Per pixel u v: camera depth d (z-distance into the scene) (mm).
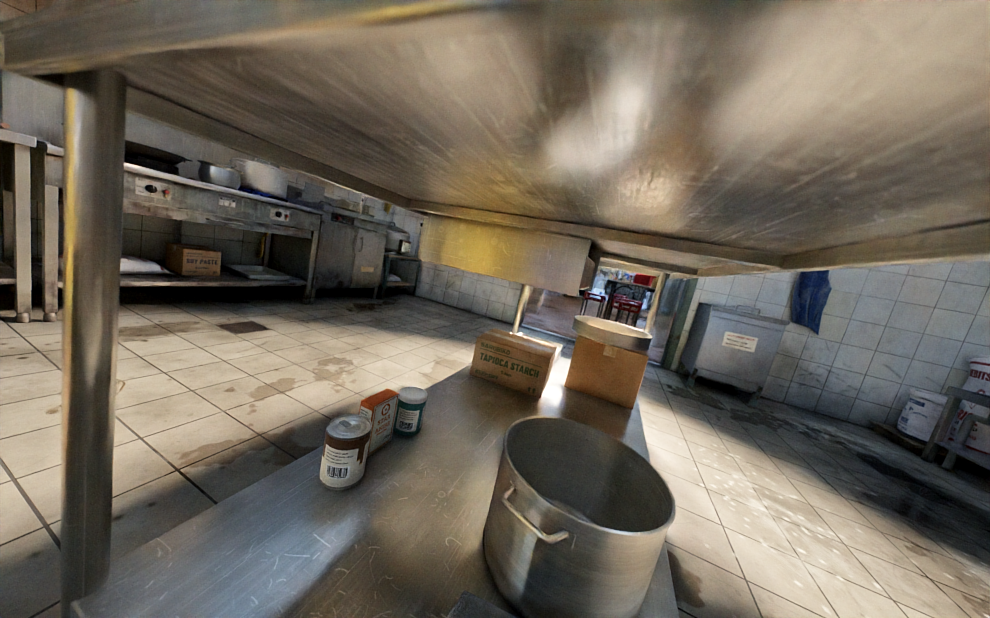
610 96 175
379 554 495
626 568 401
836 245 390
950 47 106
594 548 395
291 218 2272
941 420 1915
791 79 135
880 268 2330
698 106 168
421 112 250
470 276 3698
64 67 236
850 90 134
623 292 10987
